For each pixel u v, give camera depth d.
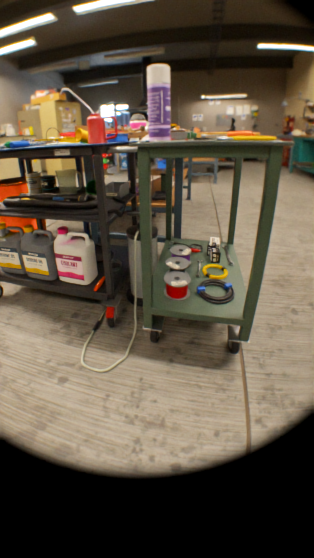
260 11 3.808
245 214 2.554
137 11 4.070
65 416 0.686
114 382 0.813
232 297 0.884
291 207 2.739
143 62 6.877
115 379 0.825
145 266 0.812
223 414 0.674
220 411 0.685
